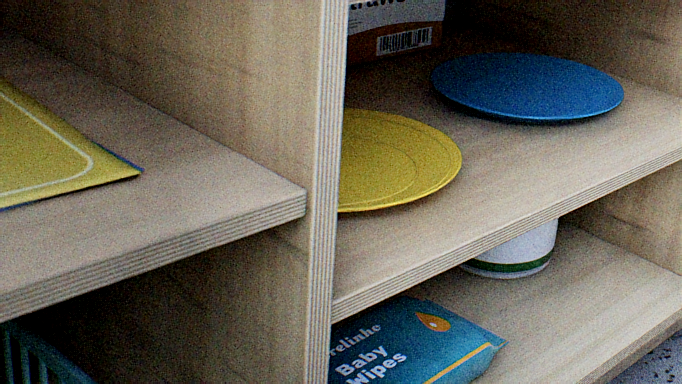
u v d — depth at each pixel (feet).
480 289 3.130
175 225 1.482
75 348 2.407
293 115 1.636
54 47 2.131
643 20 3.253
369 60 3.159
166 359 2.115
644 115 3.009
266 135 1.698
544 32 3.530
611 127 2.871
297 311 1.755
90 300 2.293
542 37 3.541
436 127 2.695
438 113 2.800
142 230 1.455
